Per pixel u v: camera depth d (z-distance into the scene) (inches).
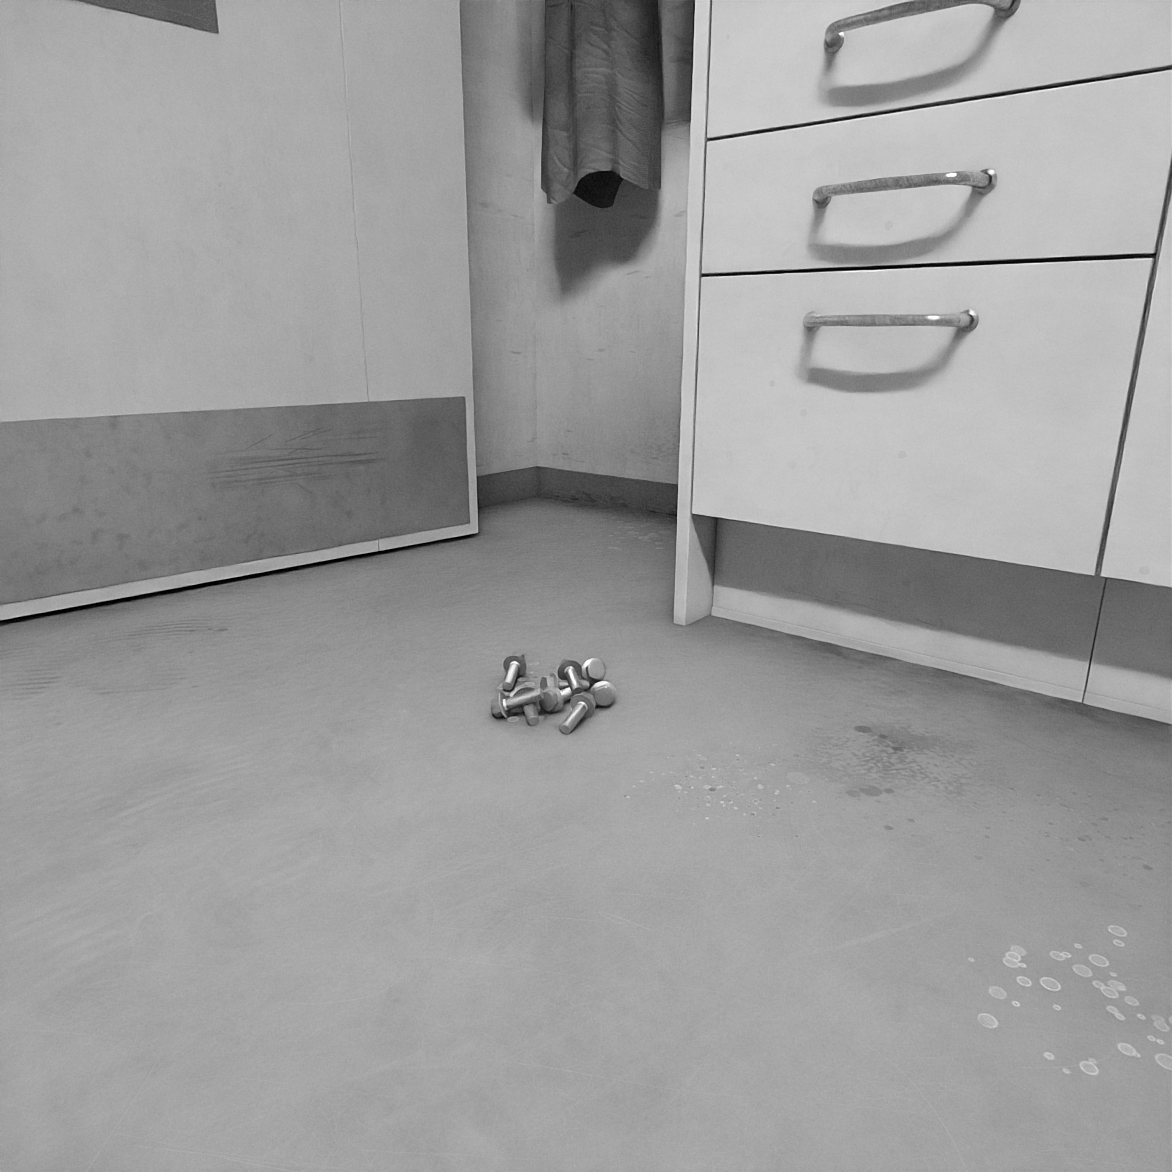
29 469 42.47
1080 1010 19.00
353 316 52.32
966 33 30.03
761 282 36.94
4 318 40.51
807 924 21.72
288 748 30.75
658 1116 16.38
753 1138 15.94
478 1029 18.40
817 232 34.92
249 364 48.70
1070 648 34.73
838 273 34.75
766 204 36.02
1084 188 28.87
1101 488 30.53
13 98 38.98
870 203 33.35
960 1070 17.43
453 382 58.19
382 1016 18.74
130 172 42.72
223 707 34.08
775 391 37.66
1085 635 34.27
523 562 55.76
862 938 21.23
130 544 46.41
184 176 44.39
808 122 34.19
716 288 38.35
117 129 41.95
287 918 21.85
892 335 33.94
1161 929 21.60
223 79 44.65
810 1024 18.58
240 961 20.35
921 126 31.60
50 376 42.28
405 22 50.56
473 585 50.65
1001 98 29.80
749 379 38.33
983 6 29.53
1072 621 34.46
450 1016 18.75
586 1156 15.58
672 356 66.24
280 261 48.64
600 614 45.54
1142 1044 18.10
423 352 56.13
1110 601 33.43
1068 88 28.53
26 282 40.79
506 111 67.28
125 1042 18.02
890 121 32.23
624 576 52.67
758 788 28.20
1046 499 31.74
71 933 21.27
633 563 55.65
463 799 27.45
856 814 26.70
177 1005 19.02
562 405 74.41
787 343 36.81
